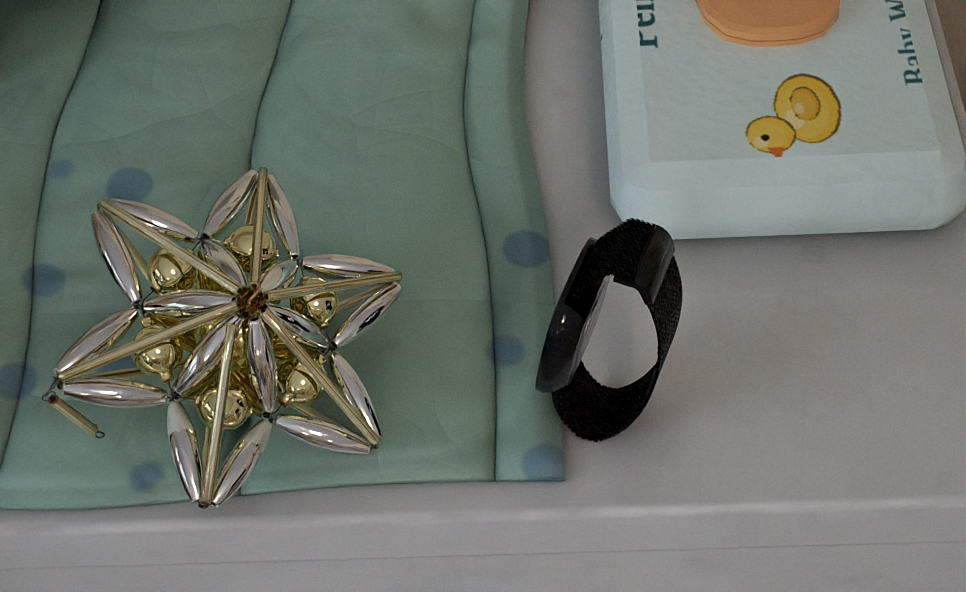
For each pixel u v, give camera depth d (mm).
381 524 437
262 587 486
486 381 459
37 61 565
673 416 451
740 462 440
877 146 474
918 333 465
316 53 558
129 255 434
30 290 494
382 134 528
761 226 480
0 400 466
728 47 506
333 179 517
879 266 482
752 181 472
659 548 445
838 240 490
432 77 544
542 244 492
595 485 438
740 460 440
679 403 454
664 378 460
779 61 501
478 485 440
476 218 501
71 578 483
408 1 572
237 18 574
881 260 483
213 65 558
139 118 543
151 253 502
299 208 510
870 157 472
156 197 518
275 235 455
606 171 515
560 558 472
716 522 435
